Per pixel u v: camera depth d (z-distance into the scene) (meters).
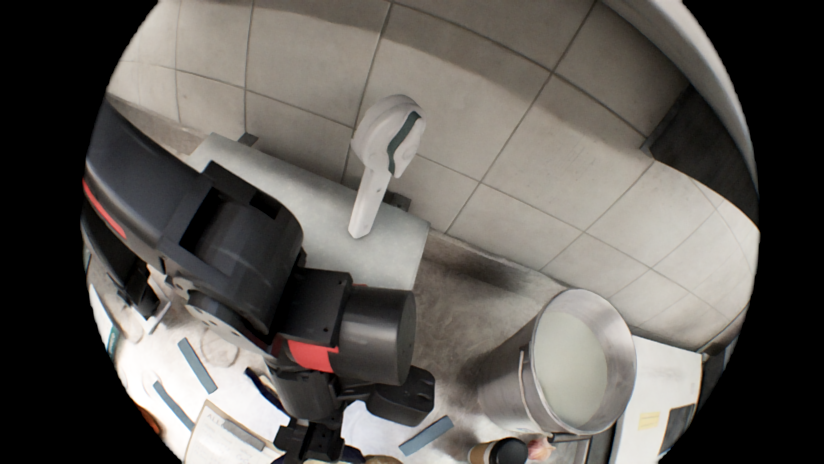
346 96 0.424
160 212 0.118
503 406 0.423
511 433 0.476
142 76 0.436
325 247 0.390
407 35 0.343
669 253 0.483
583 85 0.332
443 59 0.357
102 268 0.352
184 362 0.367
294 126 0.482
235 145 0.431
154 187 0.120
